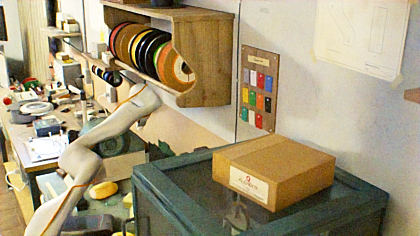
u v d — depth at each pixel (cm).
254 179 97.3
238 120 166.7
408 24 99.3
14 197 351.9
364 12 108.8
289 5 131.7
